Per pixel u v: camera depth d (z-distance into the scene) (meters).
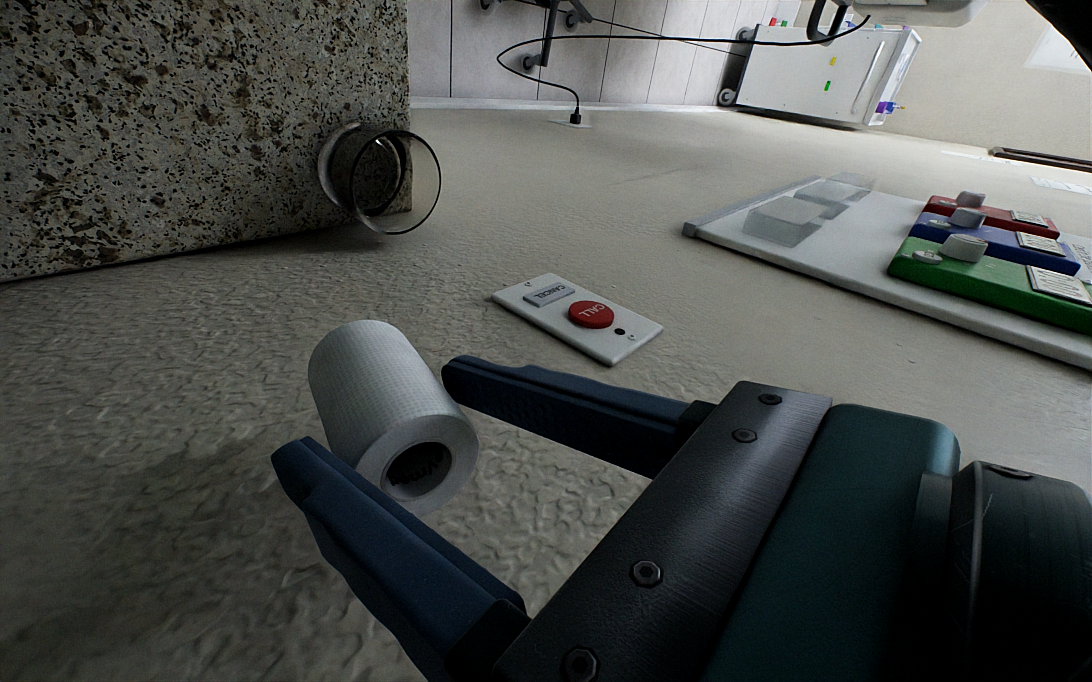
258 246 0.388
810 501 0.069
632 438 0.118
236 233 0.372
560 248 0.466
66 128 0.280
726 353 0.326
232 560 0.163
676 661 0.052
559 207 0.592
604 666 0.053
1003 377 0.343
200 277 0.332
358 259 0.389
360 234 0.437
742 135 1.689
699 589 0.059
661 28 2.203
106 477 0.186
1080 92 2.358
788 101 2.696
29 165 0.275
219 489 0.187
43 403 0.215
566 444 0.139
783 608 0.055
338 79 0.381
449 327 0.313
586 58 1.901
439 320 0.319
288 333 0.285
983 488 0.052
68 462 0.190
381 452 0.136
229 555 0.165
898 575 0.056
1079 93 2.361
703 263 0.477
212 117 0.329
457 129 1.038
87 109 0.283
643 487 0.213
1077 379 0.353
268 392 0.238
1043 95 2.443
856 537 0.062
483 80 1.567
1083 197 1.264
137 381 0.234
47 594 0.148
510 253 0.439
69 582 0.152
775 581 0.058
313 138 0.386
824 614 0.053
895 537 0.061
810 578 0.058
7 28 0.249
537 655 0.055
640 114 1.944
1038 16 2.373
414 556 0.085
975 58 2.563
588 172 0.800
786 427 0.088
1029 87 2.467
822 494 0.070
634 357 0.307
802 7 2.995
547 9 1.644
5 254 0.283
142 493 0.182
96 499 0.178
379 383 0.151
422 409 0.140
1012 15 2.429
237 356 0.260
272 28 0.334
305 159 0.388
